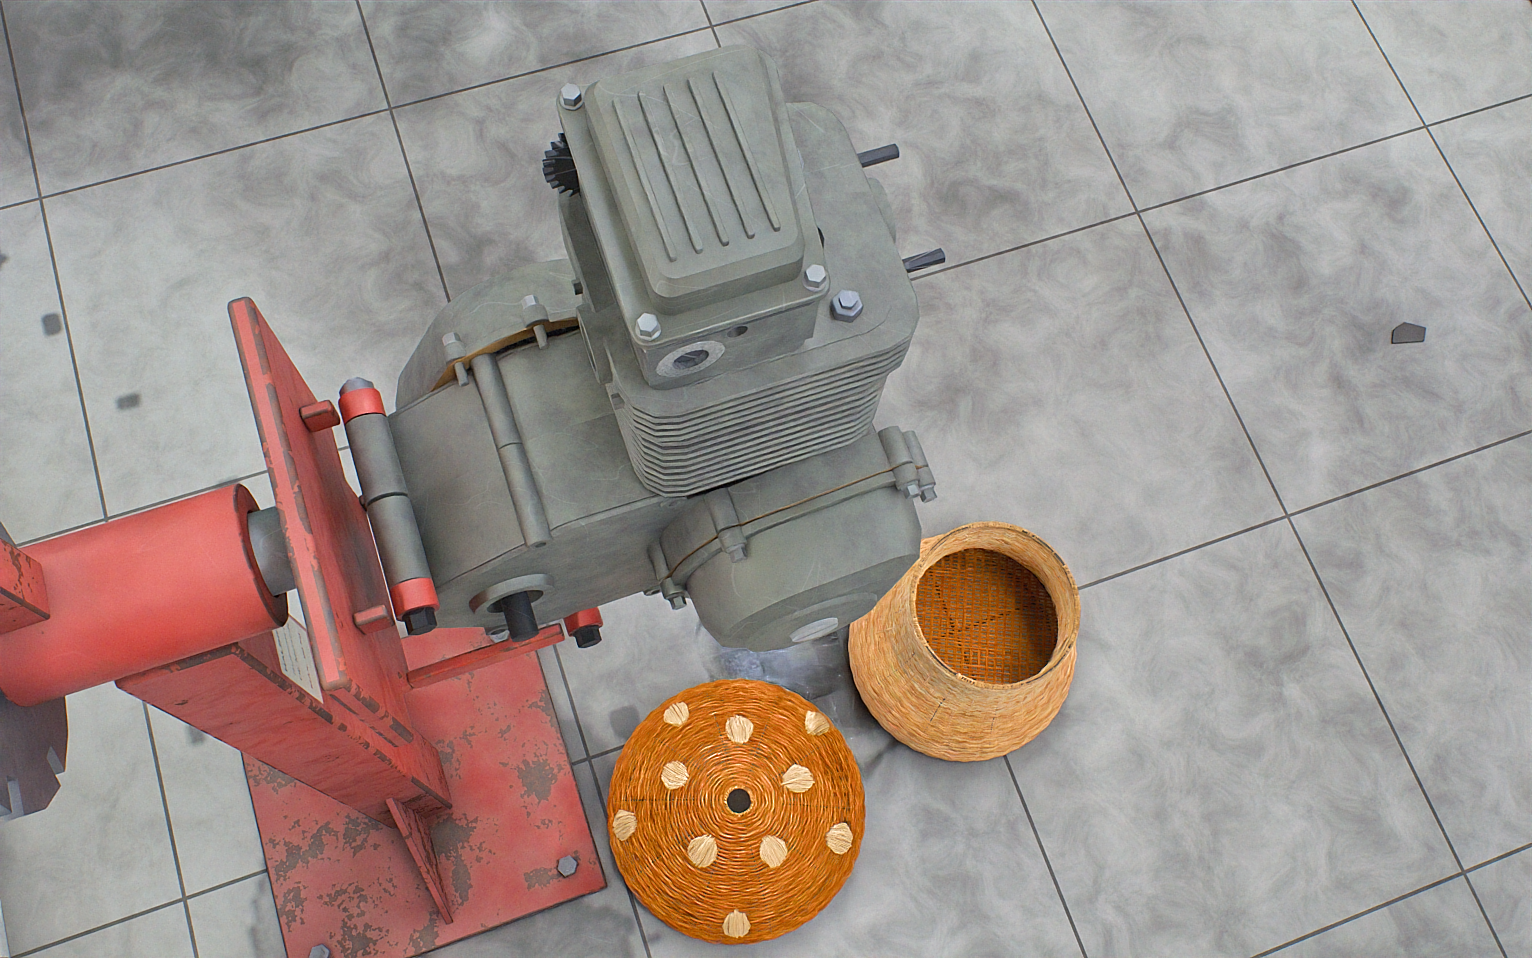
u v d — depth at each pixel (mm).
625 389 641
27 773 766
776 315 608
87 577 743
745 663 1659
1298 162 1957
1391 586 1746
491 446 788
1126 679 1683
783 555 783
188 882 1536
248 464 1707
